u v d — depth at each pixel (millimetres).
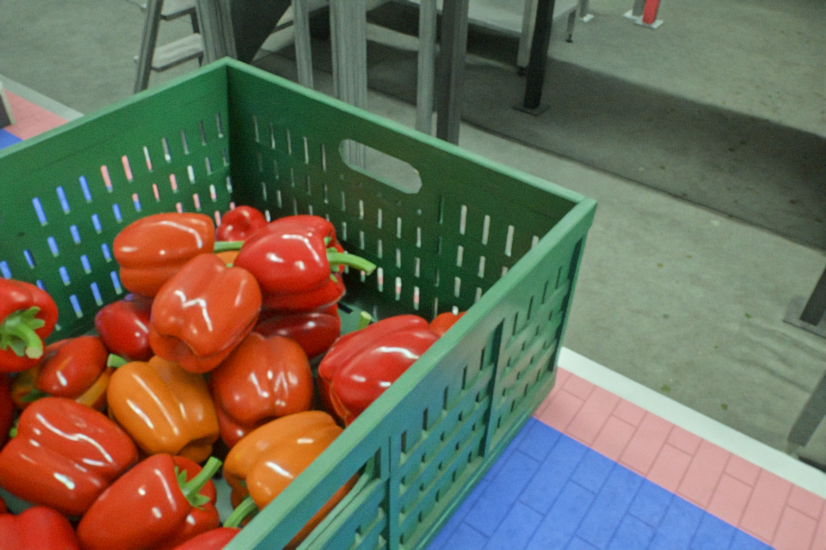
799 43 3658
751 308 2080
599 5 4013
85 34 3504
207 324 498
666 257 2256
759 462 610
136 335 577
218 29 2270
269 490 466
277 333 591
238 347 558
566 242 497
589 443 615
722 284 2161
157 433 520
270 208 769
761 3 4110
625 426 630
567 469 594
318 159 676
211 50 2274
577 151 2753
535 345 558
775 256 2275
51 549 444
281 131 689
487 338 464
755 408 1791
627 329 1999
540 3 2726
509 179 546
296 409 540
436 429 450
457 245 620
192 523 470
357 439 351
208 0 2188
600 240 2316
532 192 539
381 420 363
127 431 530
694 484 586
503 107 3021
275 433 498
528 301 505
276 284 546
